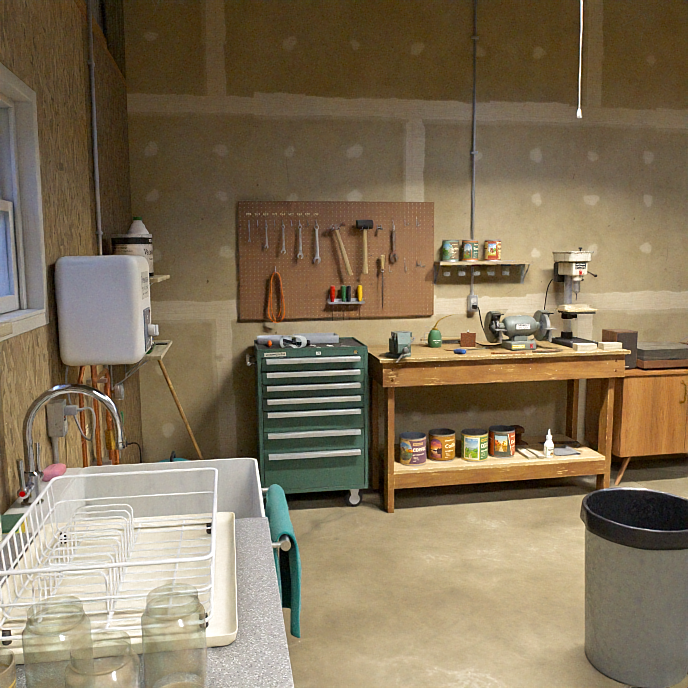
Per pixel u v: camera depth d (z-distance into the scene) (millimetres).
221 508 2009
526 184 4304
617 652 2257
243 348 4133
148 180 3916
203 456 4176
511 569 3116
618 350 3892
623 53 4303
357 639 2557
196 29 3854
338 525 3653
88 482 1934
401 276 4218
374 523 3676
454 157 4203
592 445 4621
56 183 2195
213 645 943
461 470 3861
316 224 4086
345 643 2531
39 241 1993
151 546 1279
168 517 1378
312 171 4068
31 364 1864
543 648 2480
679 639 2210
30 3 1930
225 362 4126
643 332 4578
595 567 2300
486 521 3685
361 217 4129
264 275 4075
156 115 3877
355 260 4157
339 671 2358
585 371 3872
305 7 3939
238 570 1183
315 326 4191
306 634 2594
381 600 2848
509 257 4347
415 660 2418
